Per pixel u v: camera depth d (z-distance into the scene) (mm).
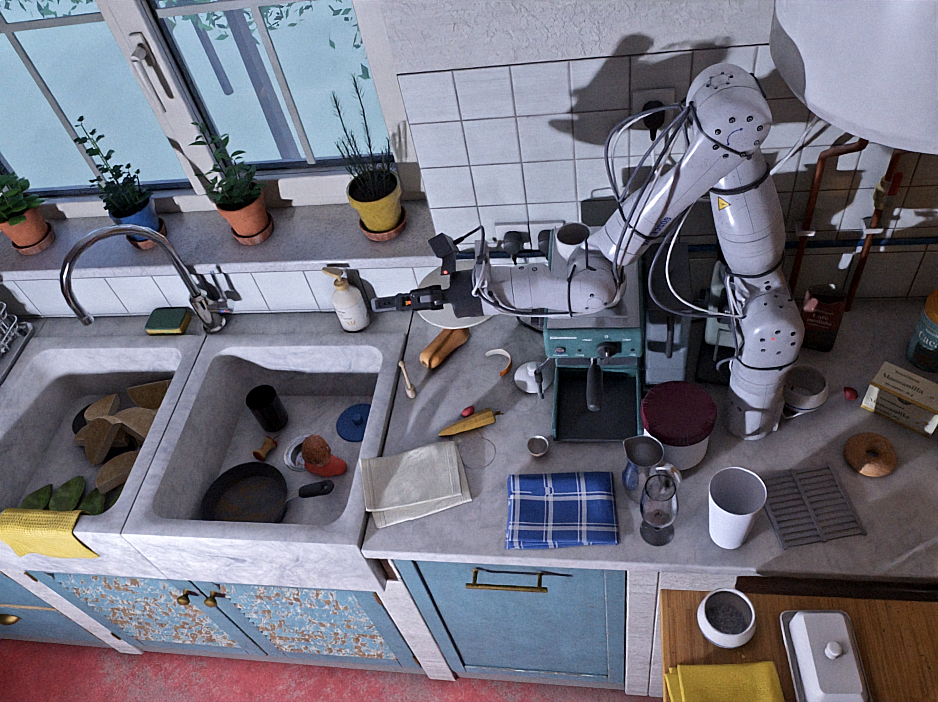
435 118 1386
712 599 1252
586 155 1407
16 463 1830
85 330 1943
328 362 1793
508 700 2056
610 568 1339
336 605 1768
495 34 1251
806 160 1357
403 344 1721
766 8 1164
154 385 1915
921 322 1414
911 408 1356
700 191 989
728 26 1193
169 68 1560
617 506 1389
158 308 1912
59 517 1553
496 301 1150
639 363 1522
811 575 1266
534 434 1519
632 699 2007
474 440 1533
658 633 1646
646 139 1365
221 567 1576
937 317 1363
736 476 1252
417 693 2107
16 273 1854
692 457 1381
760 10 1167
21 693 2292
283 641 2027
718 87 919
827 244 1489
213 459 1774
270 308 1858
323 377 1840
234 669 2235
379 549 1412
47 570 1728
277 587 1714
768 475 1380
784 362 1258
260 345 1786
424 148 1440
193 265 1755
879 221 1421
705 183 976
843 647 1138
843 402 1451
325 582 1568
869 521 1294
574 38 1240
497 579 1542
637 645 1718
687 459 1382
